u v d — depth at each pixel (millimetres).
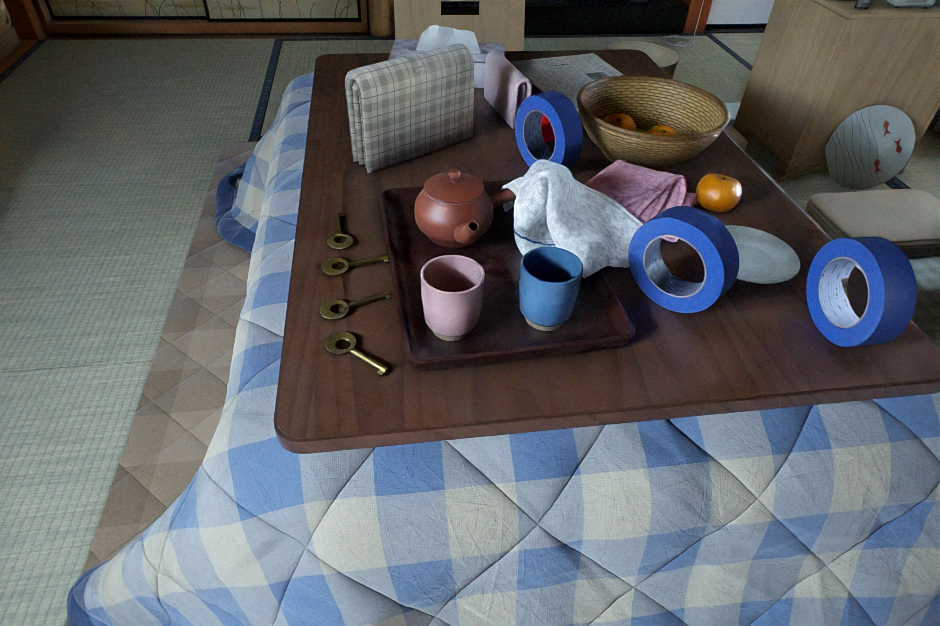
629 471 646
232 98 2190
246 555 627
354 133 978
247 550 624
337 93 1211
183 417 1130
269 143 1471
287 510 610
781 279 788
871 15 1591
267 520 614
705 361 697
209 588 683
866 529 722
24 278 1419
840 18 1614
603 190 907
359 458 624
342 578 618
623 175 940
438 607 675
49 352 1250
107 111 2075
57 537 961
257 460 625
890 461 689
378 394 644
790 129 1836
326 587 621
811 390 670
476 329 712
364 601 633
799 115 1793
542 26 2791
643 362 692
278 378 659
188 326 1308
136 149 1889
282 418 616
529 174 817
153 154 1870
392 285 777
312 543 610
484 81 1249
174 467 1051
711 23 2943
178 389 1179
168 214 1633
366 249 832
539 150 1007
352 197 929
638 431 665
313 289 766
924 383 688
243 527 619
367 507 611
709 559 709
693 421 678
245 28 2682
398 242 835
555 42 2755
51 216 1607
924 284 1445
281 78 2340
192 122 2038
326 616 637
